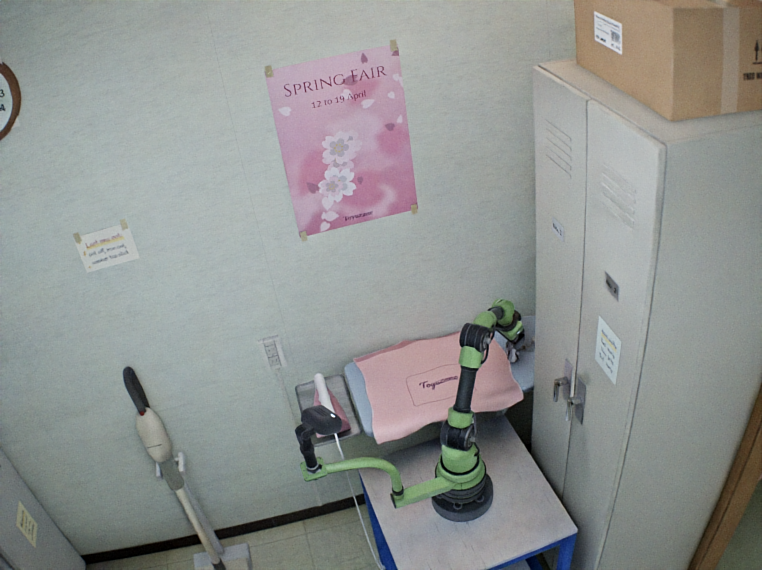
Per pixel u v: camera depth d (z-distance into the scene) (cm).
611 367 142.3
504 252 215.8
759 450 160.2
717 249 118.6
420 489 173.1
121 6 146.8
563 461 187.1
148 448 205.1
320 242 197.7
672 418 144.8
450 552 171.1
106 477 228.7
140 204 177.2
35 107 154.2
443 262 212.1
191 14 152.9
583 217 138.9
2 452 206.4
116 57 153.7
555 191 149.7
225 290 198.7
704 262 119.5
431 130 186.4
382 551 225.0
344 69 170.6
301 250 197.6
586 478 171.3
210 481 241.3
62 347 195.0
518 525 174.6
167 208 180.0
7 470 205.8
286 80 168.6
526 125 192.4
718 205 112.6
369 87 175.0
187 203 180.7
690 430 150.3
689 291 122.7
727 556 213.1
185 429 224.6
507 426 205.2
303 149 180.4
